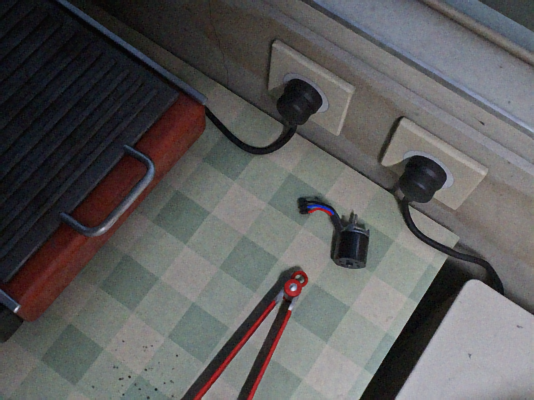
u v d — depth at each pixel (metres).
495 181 0.596
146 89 0.639
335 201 0.695
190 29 0.708
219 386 0.626
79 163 0.610
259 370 0.612
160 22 0.736
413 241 0.683
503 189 0.598
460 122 0.573
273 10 0.605
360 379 0.633
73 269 0.615
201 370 0.631
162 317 0.647
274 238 0.678
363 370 0.636
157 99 0.636
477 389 0.641
